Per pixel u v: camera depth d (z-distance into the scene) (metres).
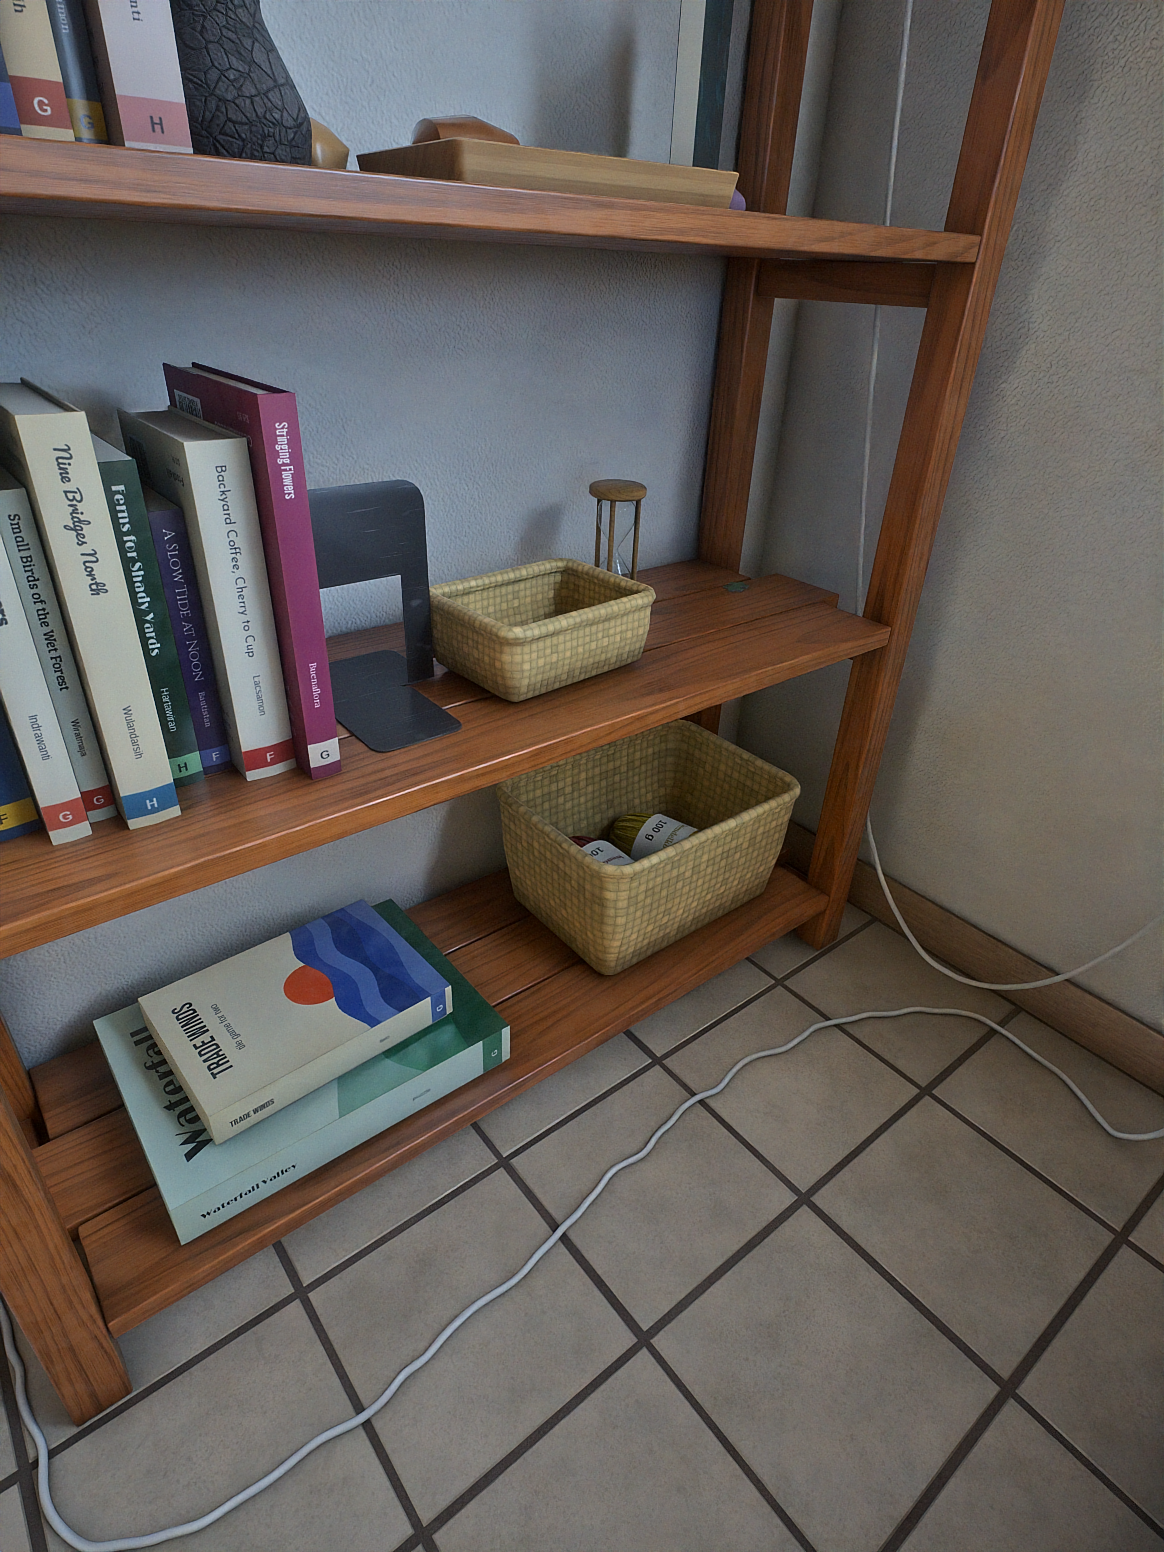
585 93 0.750
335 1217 0.776
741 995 1.034
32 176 0.333
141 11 0.378
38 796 0.491
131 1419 0.637
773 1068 0.941
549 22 0.707
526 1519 0.595
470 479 0.838
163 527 0.501
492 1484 0.611
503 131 0.559
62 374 0.602
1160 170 0.718
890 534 0.854
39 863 0.492
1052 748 0.932
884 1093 0.918
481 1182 0.811
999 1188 0.826
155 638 0.518
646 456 0.964
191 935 0.856
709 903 0.966
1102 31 0.721
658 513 1.012
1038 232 0.800
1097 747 0.895
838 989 1.049
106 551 0.452
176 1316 0.699
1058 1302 0.736
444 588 0.724
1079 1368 0.691
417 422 0.780
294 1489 0.604
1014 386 0.855
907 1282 0.746
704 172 0.575
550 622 0.661
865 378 0.975
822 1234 0.780
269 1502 0.597
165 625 0.519
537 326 0.814
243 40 0.442
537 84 0.722
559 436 0.881
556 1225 0.779
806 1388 0.671
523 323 0.804
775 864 1.113
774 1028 0.991
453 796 0.603
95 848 0.507
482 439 0.828
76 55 0.387
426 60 0.662
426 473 0.806
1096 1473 0.632
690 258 0.890
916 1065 0.952
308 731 0.564
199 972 0.785
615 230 0.498
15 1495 0.595
